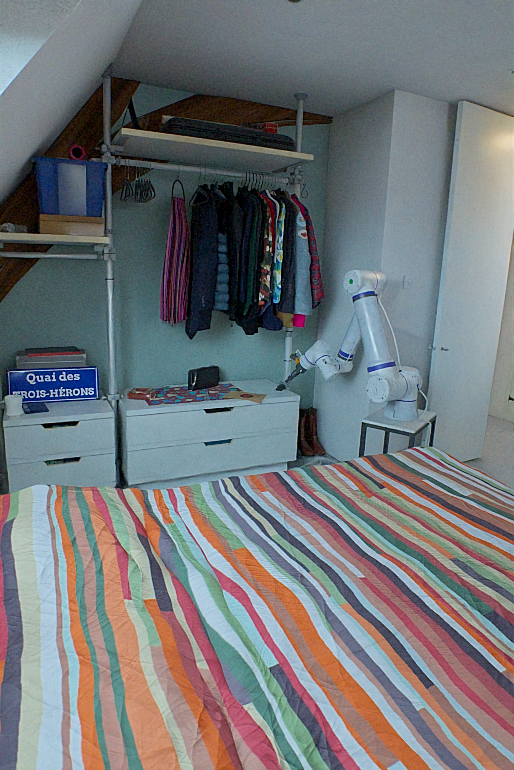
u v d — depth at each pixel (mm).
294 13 1971
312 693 972
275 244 2906
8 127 1451
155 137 2433
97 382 2865
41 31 1134
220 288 2829
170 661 968
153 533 1504
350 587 1305
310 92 2897
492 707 948
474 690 987
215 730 831
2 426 2650
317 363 3010
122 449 2904
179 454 2879
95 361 3094
